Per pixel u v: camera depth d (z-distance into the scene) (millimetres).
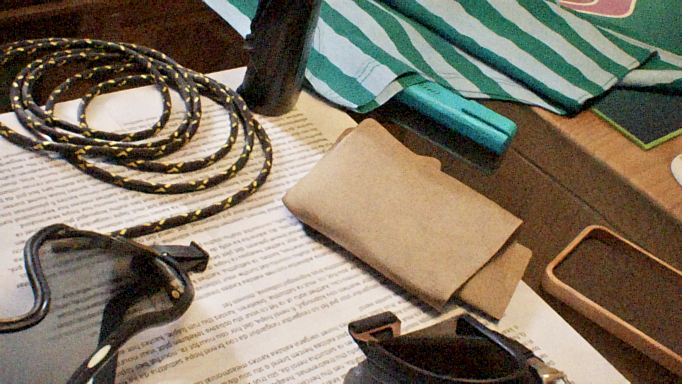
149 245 553
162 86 659
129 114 639
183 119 642
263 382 498
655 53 856
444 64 779
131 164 597
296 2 627
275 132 662
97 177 586
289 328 530
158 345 500
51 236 487
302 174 634
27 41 665
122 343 440
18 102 613
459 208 610
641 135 767
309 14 639
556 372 491
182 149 625
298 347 522
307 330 532
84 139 592
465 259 581
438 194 615
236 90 678
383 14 786
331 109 699
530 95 774
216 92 667
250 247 571
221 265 555
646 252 637
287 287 554
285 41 642
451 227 599
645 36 898
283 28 635
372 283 572
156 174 601
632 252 643
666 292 625
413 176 620
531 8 830
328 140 669
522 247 629
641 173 730
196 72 684
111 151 591
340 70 730
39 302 443
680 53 887
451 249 583
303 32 645
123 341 440
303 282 560
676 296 624
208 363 499
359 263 583
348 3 788
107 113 635
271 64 653
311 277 564
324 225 580
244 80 672
